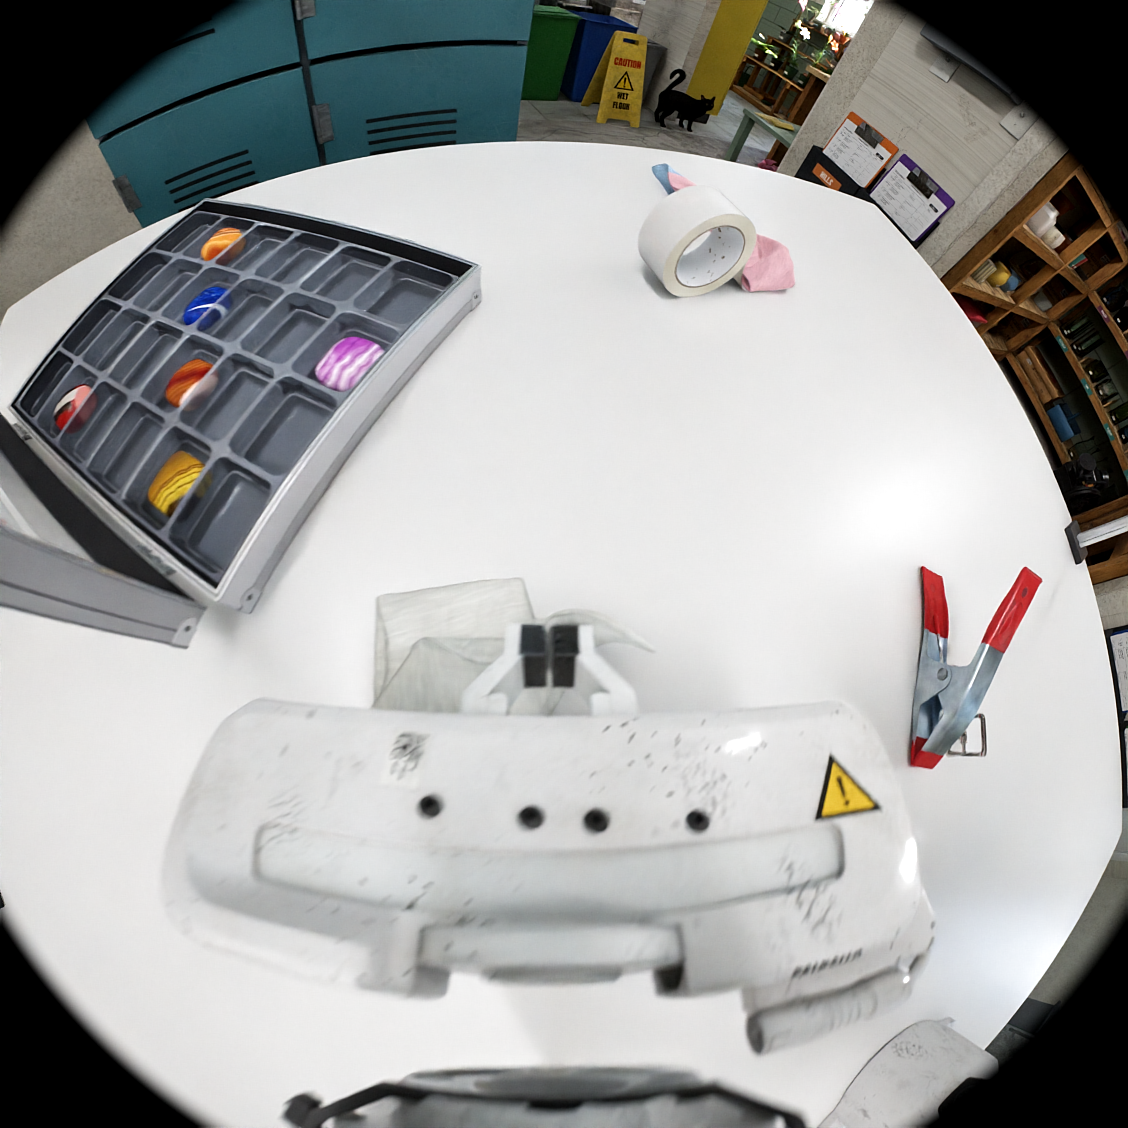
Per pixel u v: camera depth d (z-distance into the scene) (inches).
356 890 3.00
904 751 10.64
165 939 6.07
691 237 10.67
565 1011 7.51
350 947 2.26
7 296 16.56
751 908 2.88
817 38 76.36
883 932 2.50
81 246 19.00
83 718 7.08
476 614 9.37
